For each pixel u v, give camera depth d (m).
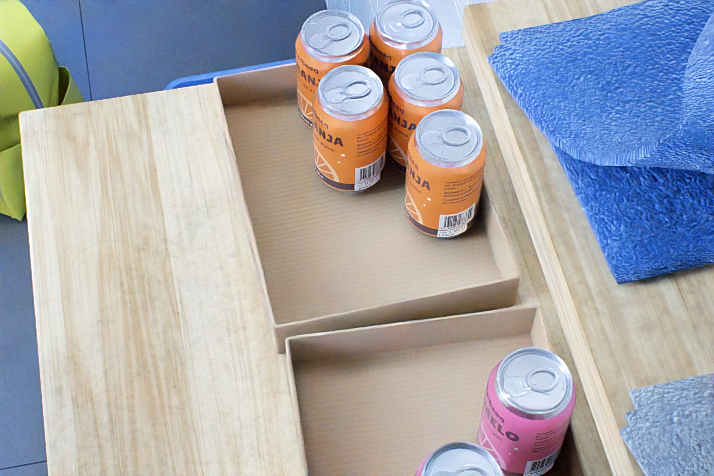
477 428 1.049
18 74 2.010
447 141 1.070
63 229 1.159
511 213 1.174
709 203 0.573
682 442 0.504
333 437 1.044
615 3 0.655
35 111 1.235
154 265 1.138
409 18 1.149
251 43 2.420
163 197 1.180
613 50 0.617
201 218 1.167
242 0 2.482
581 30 0.623
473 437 1.045
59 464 1.031
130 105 1.240
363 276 1.130
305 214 1.167
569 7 0.653
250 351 1.091
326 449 1.038
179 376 1.077
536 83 0.608
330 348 1.068
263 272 1.132
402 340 1.075
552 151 0.601
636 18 0.627
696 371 0.537
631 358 0.540
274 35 2.432
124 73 2.375
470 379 1.075
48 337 1.096
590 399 0.546
